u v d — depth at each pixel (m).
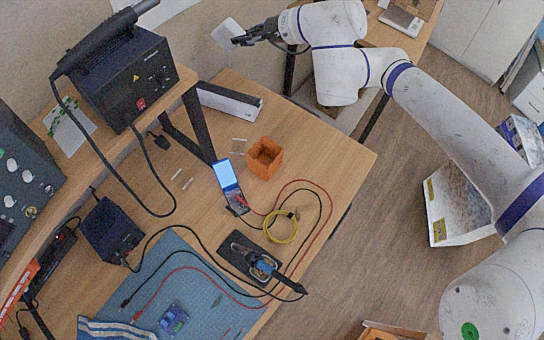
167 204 0.682
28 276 0.331
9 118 0.229
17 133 0.229
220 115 0.827
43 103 0.417
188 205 0.684
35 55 0.344
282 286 0.593
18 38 0.289
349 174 0.742
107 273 0.577
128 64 0.311
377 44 0.923
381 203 1.538
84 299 0.532
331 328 1.189
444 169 1.351
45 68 0.381
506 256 0.189
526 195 0.240
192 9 0.643
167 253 0.617
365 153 0.777
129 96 0.345
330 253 1.392
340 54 0.533
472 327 0.172
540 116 1.816
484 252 1.358
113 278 0.572
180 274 0.594
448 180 1.299
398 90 0.511
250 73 1.134
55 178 0.305
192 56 0.768
